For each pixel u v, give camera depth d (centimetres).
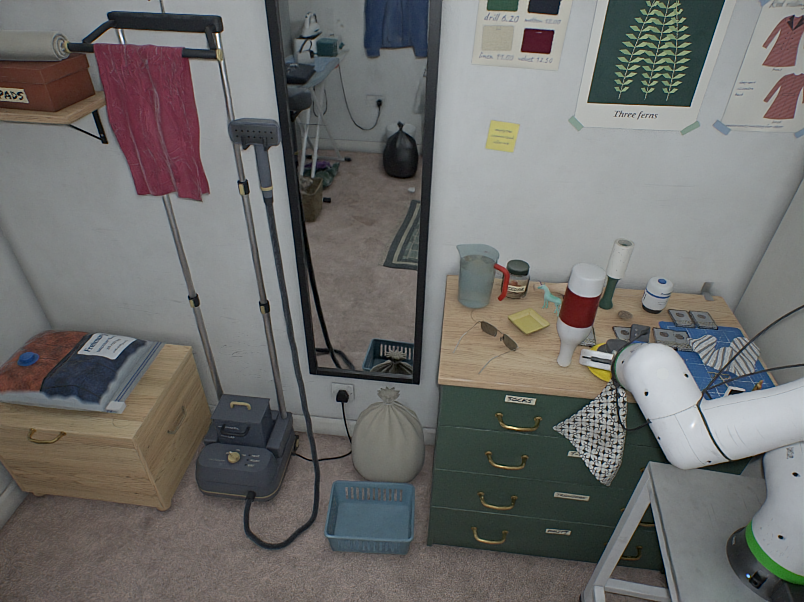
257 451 192.1
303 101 138.4
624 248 139.9
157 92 120.6
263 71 136.4
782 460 97.7
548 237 156.1
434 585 173.6
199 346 200.6
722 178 139.8
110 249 177.2
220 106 143.3
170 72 118.0
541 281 165.7
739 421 84.7
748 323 154.6
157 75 118.6
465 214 154.6
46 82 124.7
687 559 104.9
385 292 173.3
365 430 192.1
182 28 121.8
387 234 159.9
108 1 130.4
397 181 149.1
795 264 136.0
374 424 188.9
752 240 149.4
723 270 156.2
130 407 171.7
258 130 128.1
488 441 143.7
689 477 120.1
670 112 131.1
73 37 136.6
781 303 140.3
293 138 144.9
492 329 141.1
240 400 194.7
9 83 126.1
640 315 151.1
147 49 115.8
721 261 154.5
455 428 142.0
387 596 170.6
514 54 127.2
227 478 187.2
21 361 167.4
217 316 190.2
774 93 126.0
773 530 94.1
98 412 169.8
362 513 193.4
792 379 133.4
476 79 131.7
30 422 166.0
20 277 186.7
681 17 118.8
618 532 138.5
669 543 107.5
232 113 133.8
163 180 134.5
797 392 80.4
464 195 151.0
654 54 123.9
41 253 181.6
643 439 136.3
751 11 116.8
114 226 171.3
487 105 135.2
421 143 141.7
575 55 126.0
